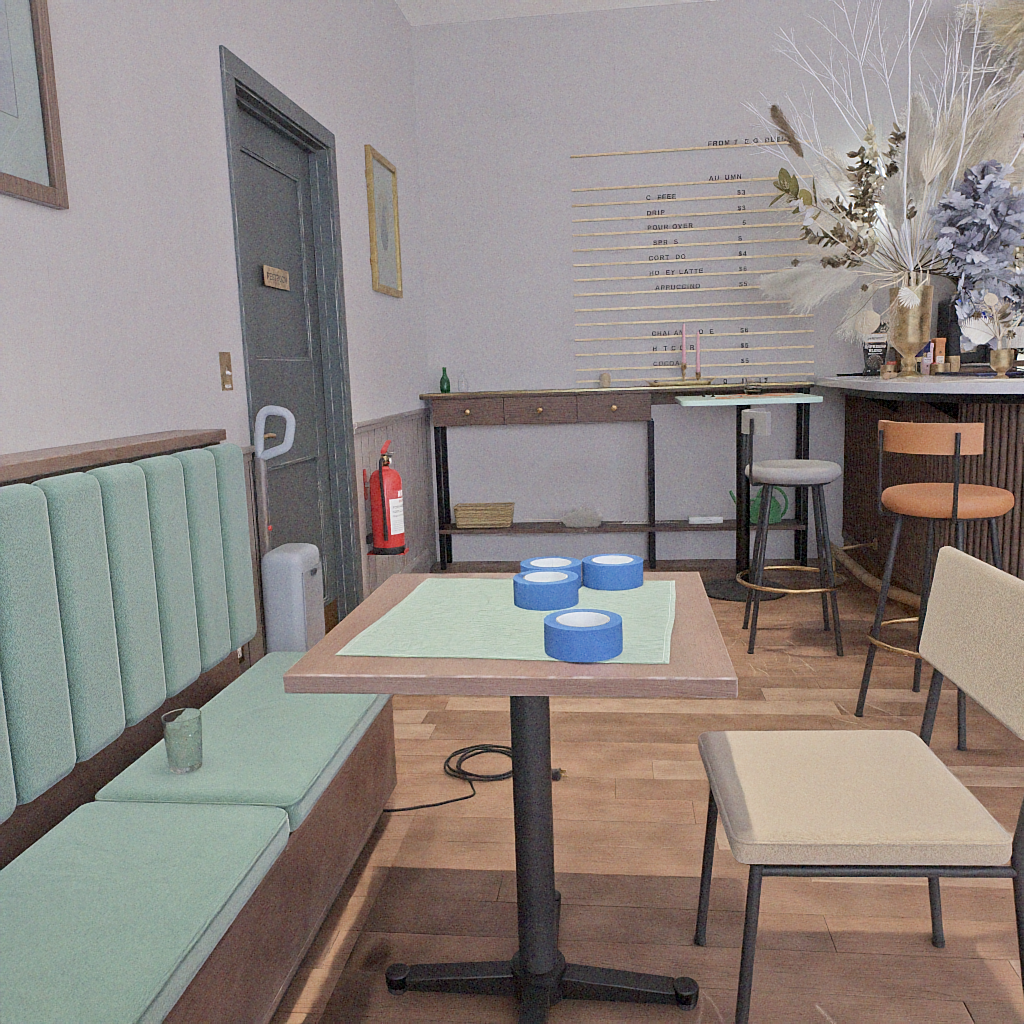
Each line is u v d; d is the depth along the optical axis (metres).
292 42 3.279
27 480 1.583
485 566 5.460
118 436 2.109
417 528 5.136
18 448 1.760
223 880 1.310
